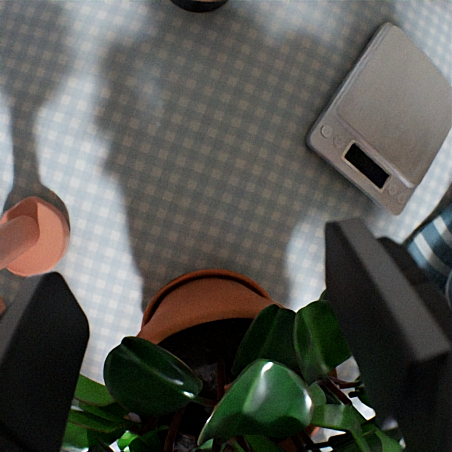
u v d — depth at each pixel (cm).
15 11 22.1
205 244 29.7
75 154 26.0
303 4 26.6
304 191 30.3
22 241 21.6
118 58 25.1
